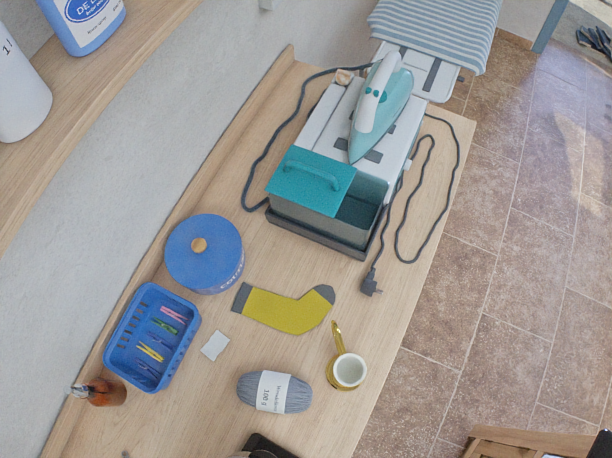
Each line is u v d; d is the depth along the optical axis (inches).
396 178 32.96
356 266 35.39
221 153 38.71
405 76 33.11
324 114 35.36
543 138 82.38
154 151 30.19
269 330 33.53
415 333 67.49
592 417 59.25
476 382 63.64
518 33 91.75
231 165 39.92
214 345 33.16
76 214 24.54
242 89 39.34
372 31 47.80
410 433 61.11
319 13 48.80
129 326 32.09
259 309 33.98
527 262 71.37
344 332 33.23
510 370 63.98
